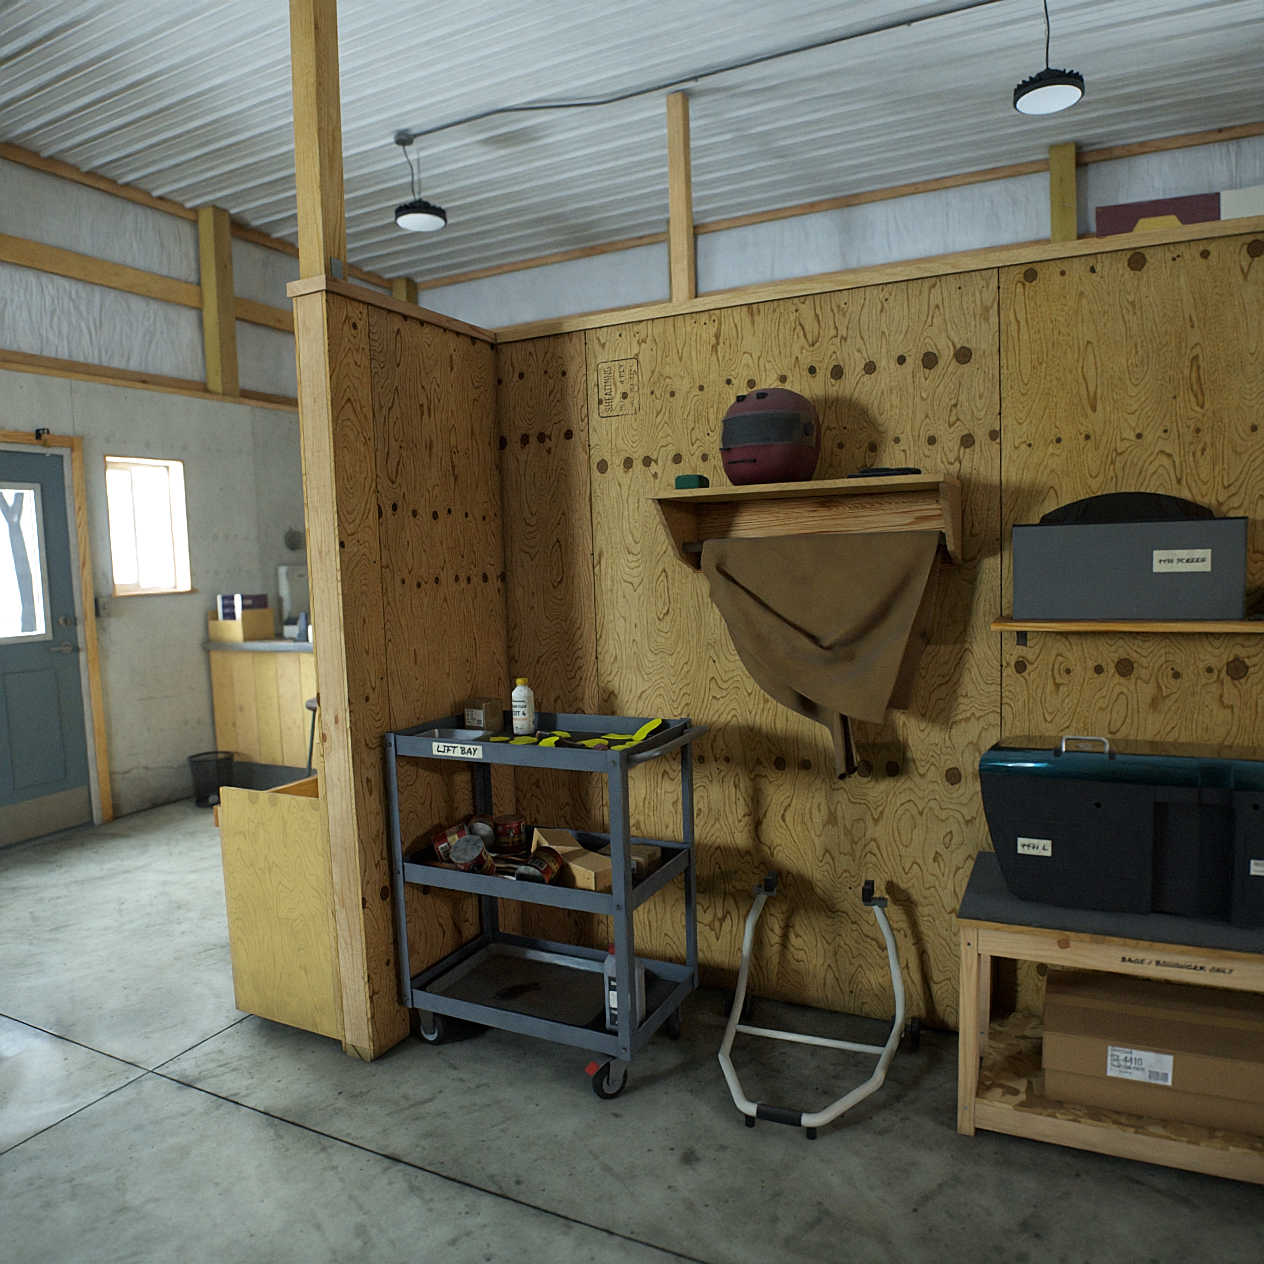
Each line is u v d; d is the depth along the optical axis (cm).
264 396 617.6
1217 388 212.3
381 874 252.9
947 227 559.3
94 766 493.4
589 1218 187.6
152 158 490.8
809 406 237.0
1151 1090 196.1
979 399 236.3
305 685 525.4
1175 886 194.1
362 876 246.1
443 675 277.3
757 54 412.6
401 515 259.5
